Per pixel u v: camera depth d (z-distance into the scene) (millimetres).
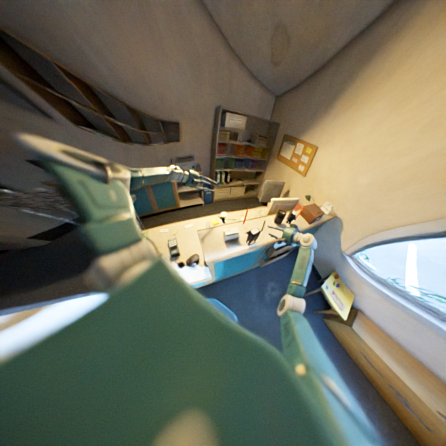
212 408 54
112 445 50
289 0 801
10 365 61
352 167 908
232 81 1179
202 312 88
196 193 2579
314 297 1480
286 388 61
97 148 1176
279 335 1066
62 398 55
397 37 778
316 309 1328
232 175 2616
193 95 1133
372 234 881
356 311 1063
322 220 1075
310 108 1105
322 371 148
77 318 68
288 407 59
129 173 253
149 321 69
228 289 1454
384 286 933
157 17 922
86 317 68
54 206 786
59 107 925
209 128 1565
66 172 173
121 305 72
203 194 2424
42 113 1014
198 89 1119
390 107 762
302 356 158
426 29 728
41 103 1011
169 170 450
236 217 1338
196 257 883
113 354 60
